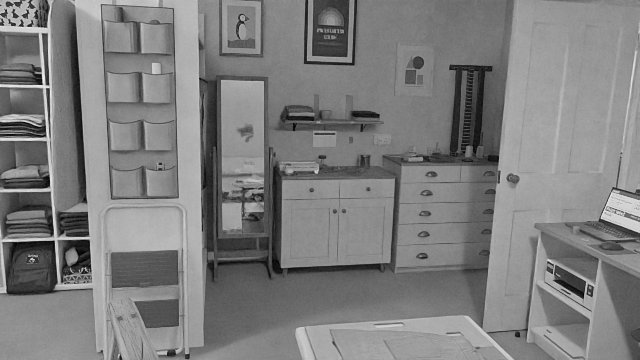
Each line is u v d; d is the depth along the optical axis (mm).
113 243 2713
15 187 3430
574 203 3119
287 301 3550
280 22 3994
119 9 2452
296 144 4211
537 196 3057
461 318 1738
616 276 2518
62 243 3650
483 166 4063
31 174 3435
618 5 2917
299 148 4222
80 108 2701
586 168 3102
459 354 1493
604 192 3147
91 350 2852
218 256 4005
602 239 2633
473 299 3672
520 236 3102
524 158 3003
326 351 1502
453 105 4421
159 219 2737
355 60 4172
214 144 4077
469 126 4418
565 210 3129
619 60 2988
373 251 4031
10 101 3631
